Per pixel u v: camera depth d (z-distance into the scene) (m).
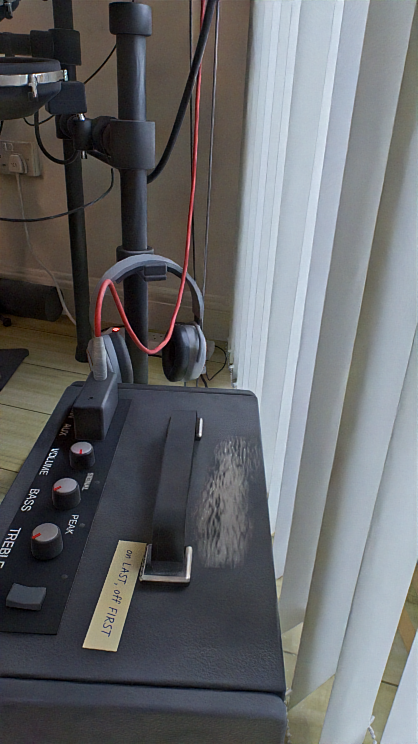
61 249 1.589
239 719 0.283
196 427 0.511
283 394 0.685
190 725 0.286
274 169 0.816
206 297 1.507
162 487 0.387
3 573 0.354
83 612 0.332
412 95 0.318
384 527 0.363
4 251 1.651
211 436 0.513
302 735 0.586
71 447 0.456
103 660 0.305
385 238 0.356
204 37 0.698
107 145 0.761
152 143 0.725
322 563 0.488
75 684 0.292
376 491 0.497
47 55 1.065
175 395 0.581
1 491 0.919
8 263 1.666
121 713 0.283
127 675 0.298
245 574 0.365
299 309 0.643
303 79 0.614
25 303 1.560
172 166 1.389
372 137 0.414
